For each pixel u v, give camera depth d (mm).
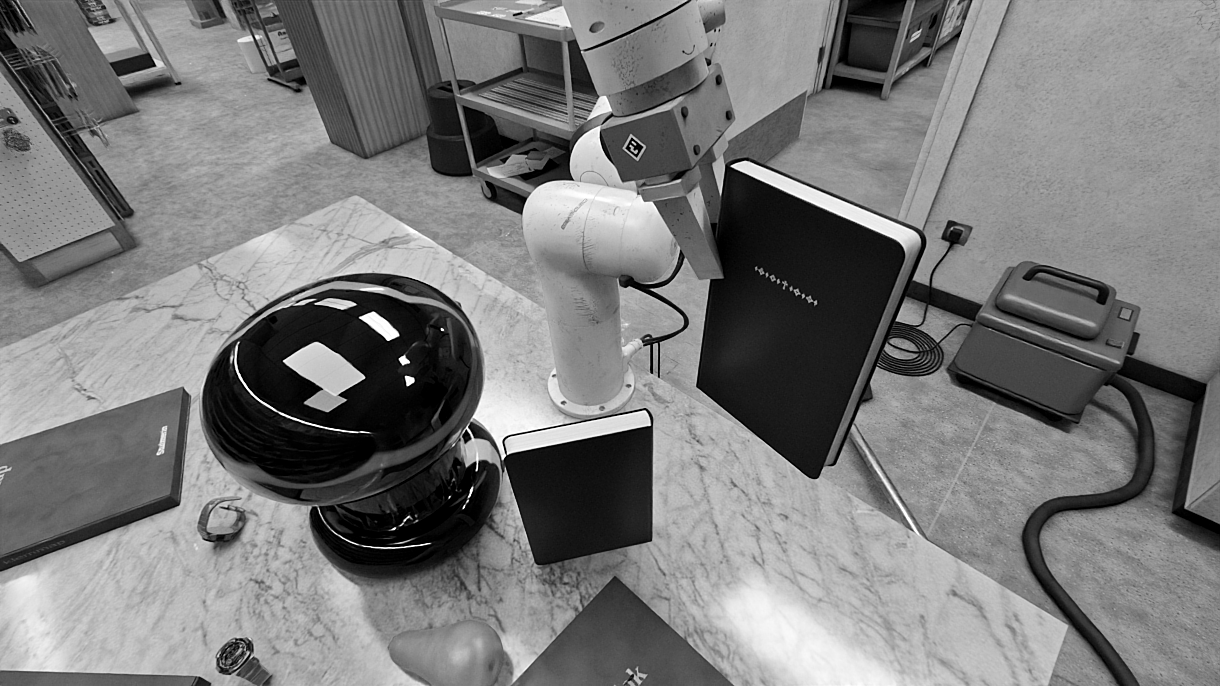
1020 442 1624
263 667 562
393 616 592
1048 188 1647
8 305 2440
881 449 1635
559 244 596
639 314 2142
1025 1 1460
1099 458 1571
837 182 2784
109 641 591
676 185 362
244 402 460
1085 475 1535
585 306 656
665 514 660
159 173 3352
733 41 2278
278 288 1042
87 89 3926
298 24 2960
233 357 491
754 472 694
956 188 1812
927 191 1865
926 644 543
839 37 3470
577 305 653
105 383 882
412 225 2730
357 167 3247
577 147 647
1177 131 1403
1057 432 1642
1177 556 1362
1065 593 1286
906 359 1881
